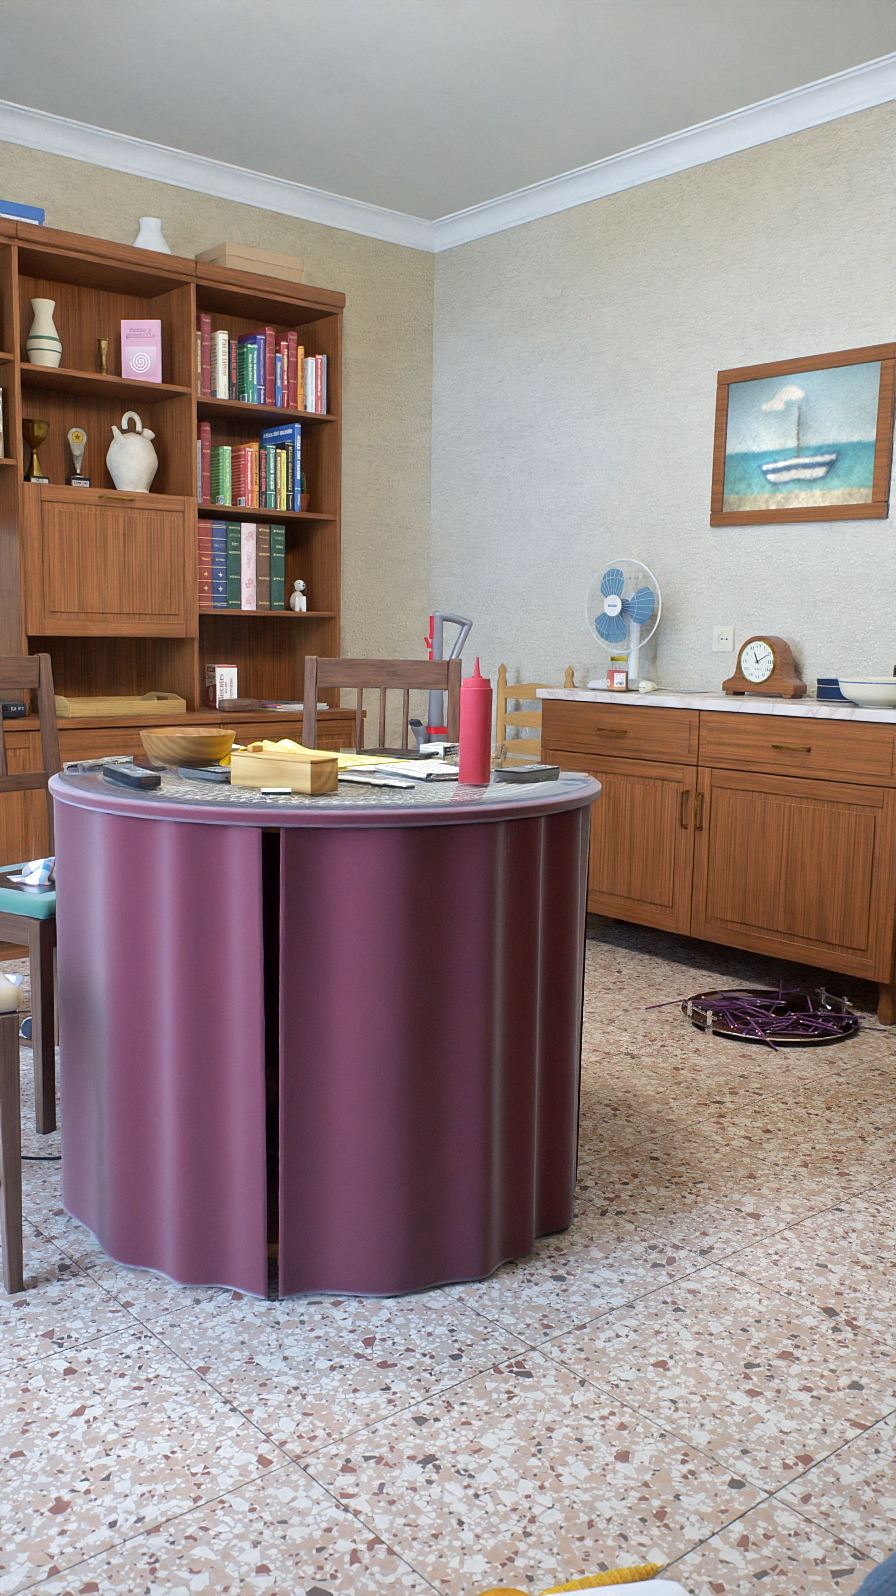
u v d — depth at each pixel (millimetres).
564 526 4616
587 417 4493
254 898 1824
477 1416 1645
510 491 4817
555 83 3671
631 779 3907
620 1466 1551
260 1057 1855
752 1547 1417
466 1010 1921
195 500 4155
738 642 4070
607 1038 3199
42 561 3860
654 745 3813
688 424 4159
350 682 3282
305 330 4605
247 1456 1557
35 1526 1430
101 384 4002
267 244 4575
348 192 4613
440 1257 1955
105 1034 1976
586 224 4432
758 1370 1759
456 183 4501
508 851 1951
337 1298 1930
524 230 4663
